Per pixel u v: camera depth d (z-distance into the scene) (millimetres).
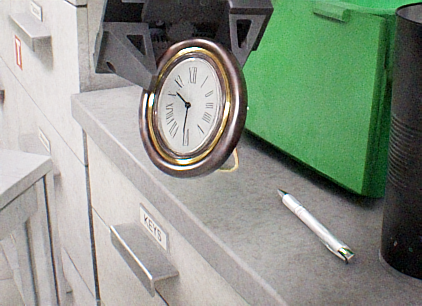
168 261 736
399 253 513
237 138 455
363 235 586
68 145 1085
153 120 478
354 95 585
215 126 459
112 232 803
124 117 868
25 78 1331
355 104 584
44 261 803
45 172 803
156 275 708
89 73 988
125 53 477
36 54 1218
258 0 507
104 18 508
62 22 1033
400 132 506
